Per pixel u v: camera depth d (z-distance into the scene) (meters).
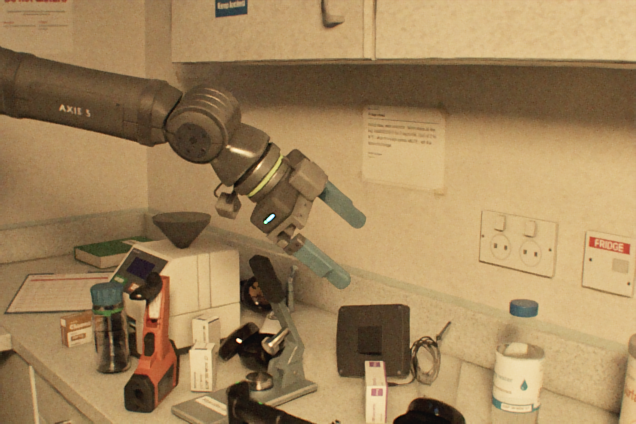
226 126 0.820
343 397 1.161
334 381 1.223
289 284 1.575
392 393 1.176
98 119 0.839
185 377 1.231
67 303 1.600
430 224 1.376
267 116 1.722
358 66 1.475
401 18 1.008
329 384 1.211
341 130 1.534
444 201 1.344
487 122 1.251
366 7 1.065
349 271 1.563
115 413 1.088
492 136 1.246
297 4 1.173
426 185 1.371
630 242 1.058
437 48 0.966
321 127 1.581
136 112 0.825
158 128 0.831
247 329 1.269
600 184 1.099
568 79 1.120
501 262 1.245
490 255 1.261
